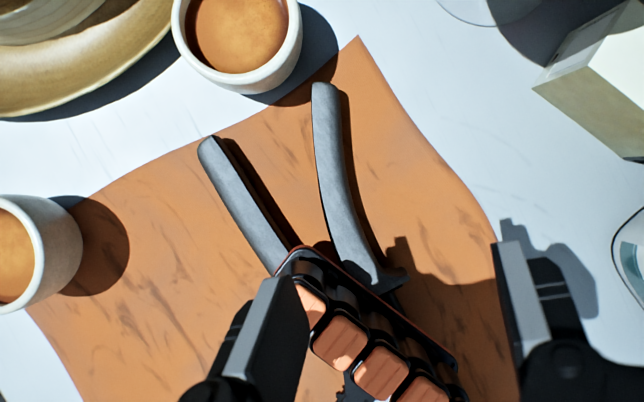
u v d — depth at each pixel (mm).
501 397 305
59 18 270
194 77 295
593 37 241
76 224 284
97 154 299
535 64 292
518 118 294
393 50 292
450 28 291
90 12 285
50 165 299
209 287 303
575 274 301
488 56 292
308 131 295
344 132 295
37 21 265
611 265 300
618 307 302
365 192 297
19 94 287
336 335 203
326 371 306
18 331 307
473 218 297
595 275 300
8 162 299
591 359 83
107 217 300
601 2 289
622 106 236
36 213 250
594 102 253
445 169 294
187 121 297
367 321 235
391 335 230
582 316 302
